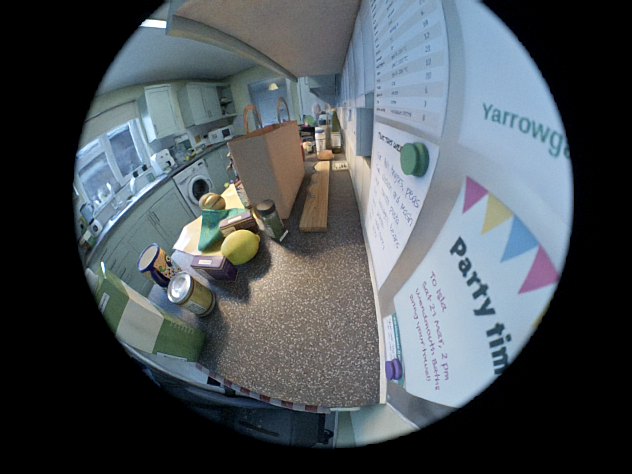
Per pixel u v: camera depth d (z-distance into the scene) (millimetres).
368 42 154
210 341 133
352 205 432
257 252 312
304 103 2171
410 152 84
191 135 1867
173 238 1185
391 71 102
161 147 1289
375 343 146
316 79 1205
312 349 149
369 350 139
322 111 2068
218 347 128
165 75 872
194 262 211
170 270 210
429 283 71
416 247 95
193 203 1559
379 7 66
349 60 355
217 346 129
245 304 208
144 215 814
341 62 518
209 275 224
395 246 136
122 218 522
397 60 85
